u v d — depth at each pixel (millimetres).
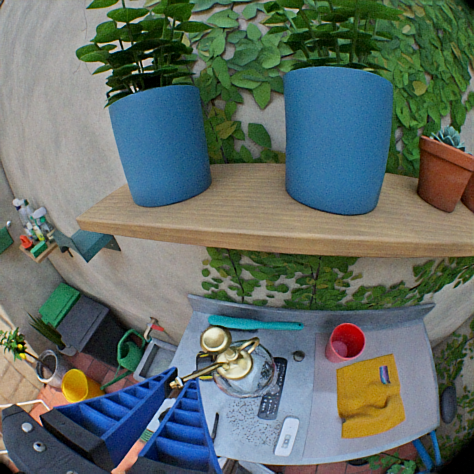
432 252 94
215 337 114
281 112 235
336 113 98
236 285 484
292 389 345
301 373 380
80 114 304
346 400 265
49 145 382
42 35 150
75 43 190
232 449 218
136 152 153
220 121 261
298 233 125
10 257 703
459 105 91
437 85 101
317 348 431
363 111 89
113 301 926
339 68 78
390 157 212
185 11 91
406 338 344
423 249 96
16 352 468
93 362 994
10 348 439
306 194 149
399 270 320
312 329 491
